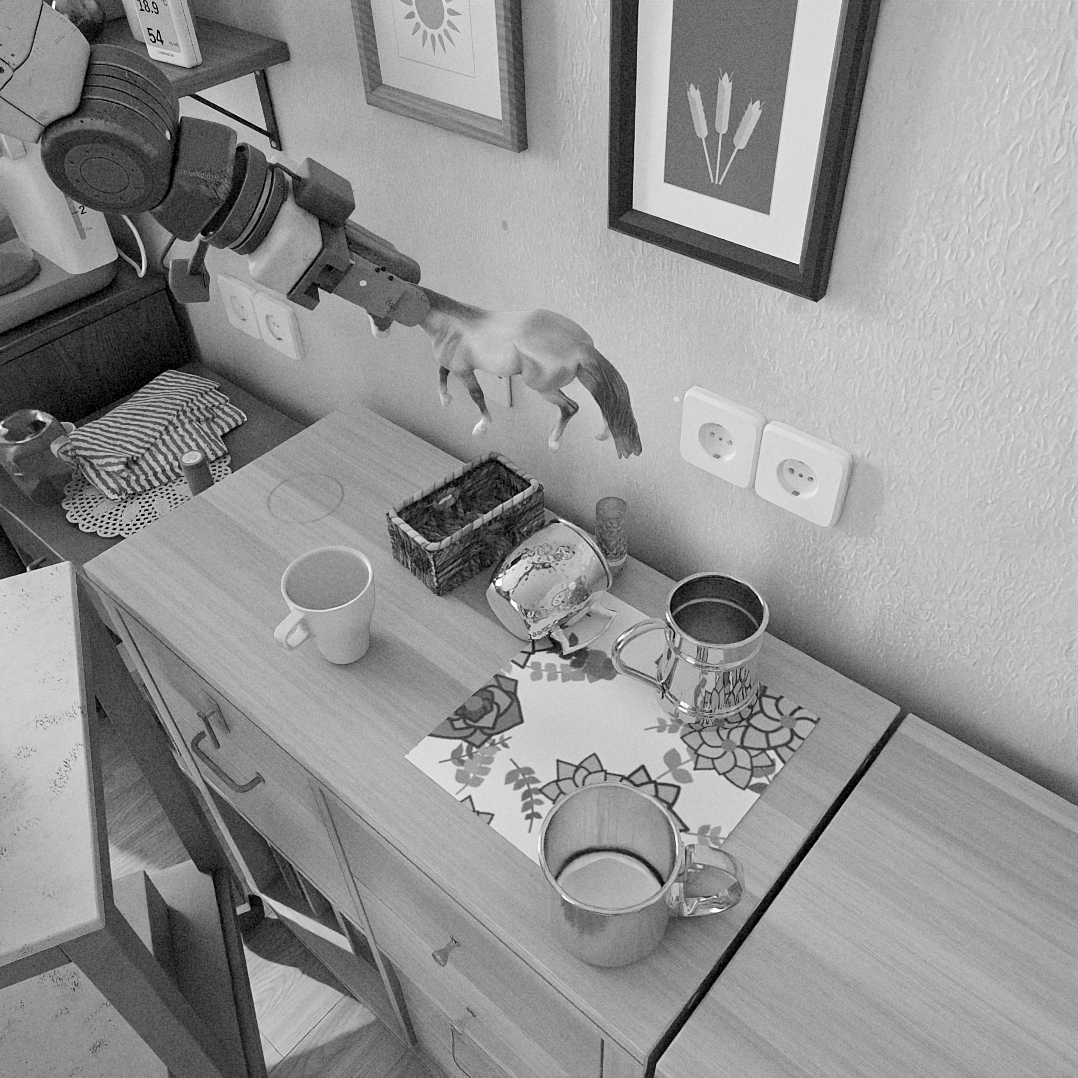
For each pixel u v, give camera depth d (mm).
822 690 899
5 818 786
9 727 851
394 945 1061
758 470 861
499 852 793
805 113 654
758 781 831
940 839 788
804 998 702
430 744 870
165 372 1480
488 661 938
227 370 1542
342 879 1054
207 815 1690
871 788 823
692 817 808
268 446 1367
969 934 731
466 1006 986
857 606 888
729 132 701
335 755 867
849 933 735
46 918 724
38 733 845
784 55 642
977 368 681
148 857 1636
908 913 745
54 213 1316
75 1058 1108
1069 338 626
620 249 843
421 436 1248
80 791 802
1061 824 793
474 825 812
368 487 1132
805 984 709
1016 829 792
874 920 742
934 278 666
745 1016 695
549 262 912
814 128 656
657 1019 695
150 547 1071
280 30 990
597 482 1050
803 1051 677
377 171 1010
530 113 827
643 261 833
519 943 739
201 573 1039
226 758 1119
